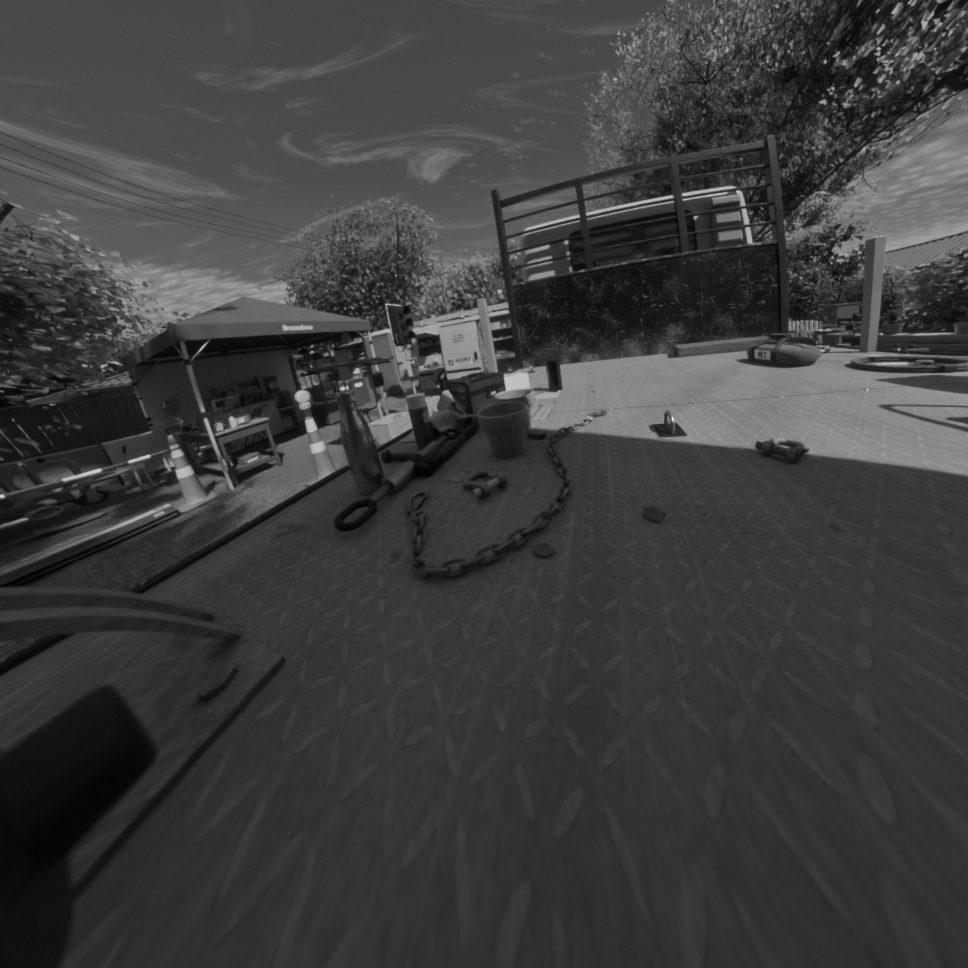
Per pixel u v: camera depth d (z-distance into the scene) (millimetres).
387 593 316
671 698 168
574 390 1329
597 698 180
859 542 247
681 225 1899
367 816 134
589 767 140
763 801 122
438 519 466
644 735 150
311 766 154
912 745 135
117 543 1810
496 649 235
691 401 881
